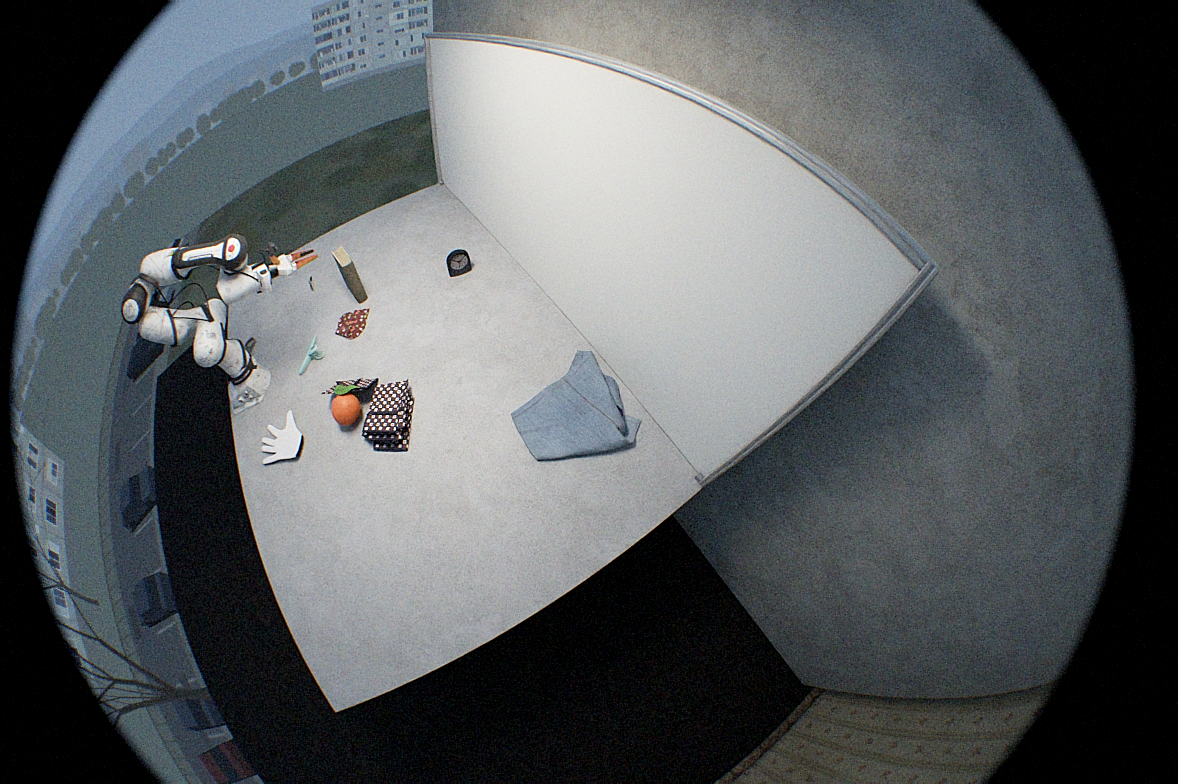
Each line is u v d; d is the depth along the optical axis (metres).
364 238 1.432
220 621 1.082
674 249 0.706
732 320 0.674
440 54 0.961
